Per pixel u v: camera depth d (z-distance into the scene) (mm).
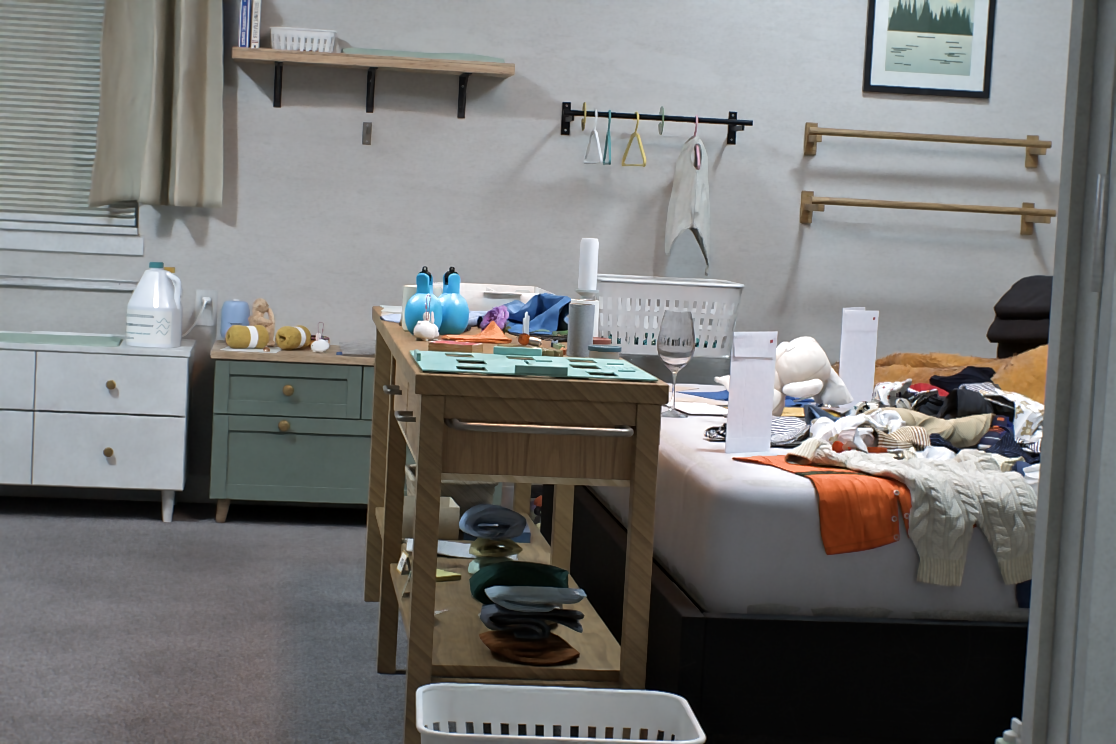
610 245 7367
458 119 7276
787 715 3861
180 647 5077
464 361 4118
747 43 7367
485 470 3887
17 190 7173
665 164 7367
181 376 6759
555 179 7329
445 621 4290
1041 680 1829
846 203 7243
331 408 6844
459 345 4310
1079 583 1780
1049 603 1825
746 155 7396
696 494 4064
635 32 7321
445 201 7293
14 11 7129
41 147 7177
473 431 3879
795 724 3864
